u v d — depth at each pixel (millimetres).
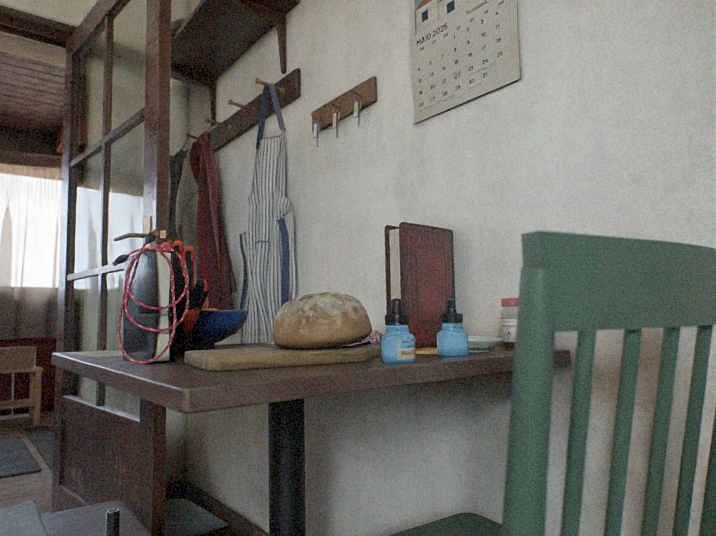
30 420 4301
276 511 970
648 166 848
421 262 1044
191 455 2337
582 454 405
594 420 901
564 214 961
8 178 4646
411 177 1286
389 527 1298
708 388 769
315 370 646
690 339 790
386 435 1320
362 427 1397
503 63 1073
